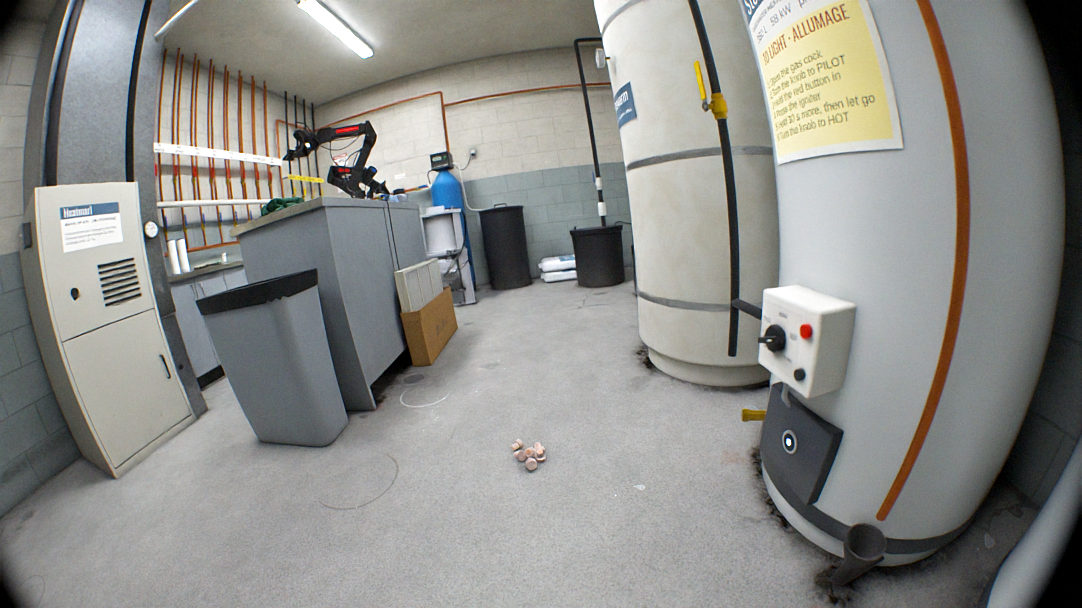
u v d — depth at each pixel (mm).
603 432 983
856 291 342
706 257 982
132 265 910
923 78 158
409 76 3284
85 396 587
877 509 296
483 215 3281
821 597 303
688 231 999
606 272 2879
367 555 591
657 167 1024
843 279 364
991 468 148
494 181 3591
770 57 394
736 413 919
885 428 299
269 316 877
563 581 514
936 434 225
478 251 3795
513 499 762
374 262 1471
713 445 811
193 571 418
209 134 1774
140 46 697
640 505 674
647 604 429
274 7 1415
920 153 201
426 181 3610
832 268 384
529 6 2288
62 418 617
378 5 1869
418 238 2086
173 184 1578
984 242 151
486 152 3510
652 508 657
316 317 1062
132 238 905
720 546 504
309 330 1015
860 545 295
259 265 1155
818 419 420
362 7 1830
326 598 460
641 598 444
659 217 1080
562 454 913
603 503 705
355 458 968
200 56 1472
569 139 3440
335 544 614
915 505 240
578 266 3015
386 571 551
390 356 1525
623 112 1103
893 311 285
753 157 828
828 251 387
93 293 686
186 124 1601
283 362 924
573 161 3502
